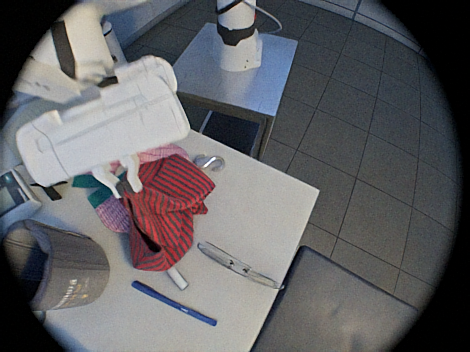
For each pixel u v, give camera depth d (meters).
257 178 0.390
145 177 0.369
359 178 1.204
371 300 0.532
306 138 1.318
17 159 0.404
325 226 1.089
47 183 0.222
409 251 1.024
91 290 0.274
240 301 0.306
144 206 0.288
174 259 0.313
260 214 0.362
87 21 0.169
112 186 0.243
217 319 0.296
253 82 0.659
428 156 1.276
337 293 0.544
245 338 0.285
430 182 1.195
